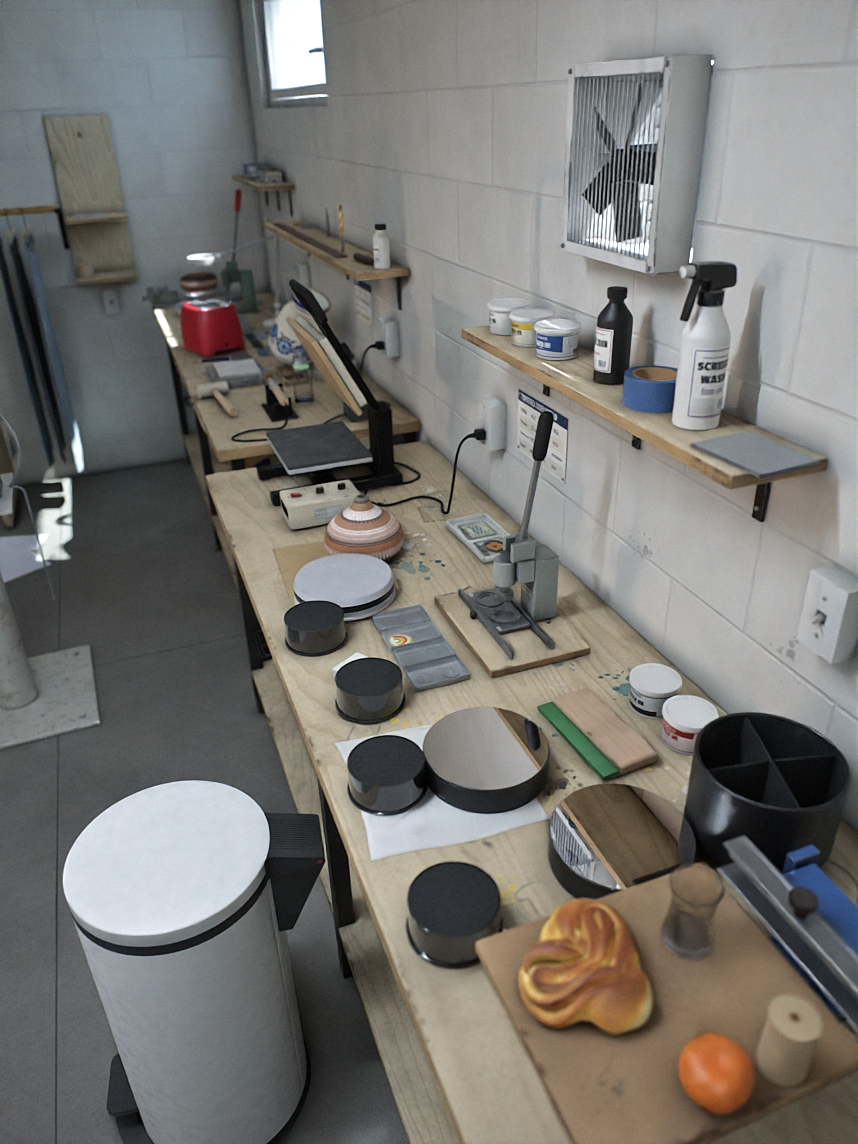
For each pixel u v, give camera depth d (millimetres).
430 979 1052
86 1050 1863
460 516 2220
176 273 4547
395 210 2593
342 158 3004
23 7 3826
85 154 4150
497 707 1520
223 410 2897
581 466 1813
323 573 1860
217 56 4173
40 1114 1744
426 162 2291
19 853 2369
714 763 1278
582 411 1764
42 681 3067
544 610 1722
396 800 1285
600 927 951
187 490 4597
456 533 2109
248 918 1413
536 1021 907
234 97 4277
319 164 3303
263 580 1952
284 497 2176
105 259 4385
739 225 1233
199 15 4072
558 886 1171
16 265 3860
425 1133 1523
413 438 2797
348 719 1495
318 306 2122
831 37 1024
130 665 3162
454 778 1291
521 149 1792
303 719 1506
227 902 1362
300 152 3545
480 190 2014
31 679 2952
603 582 1820
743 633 1406
